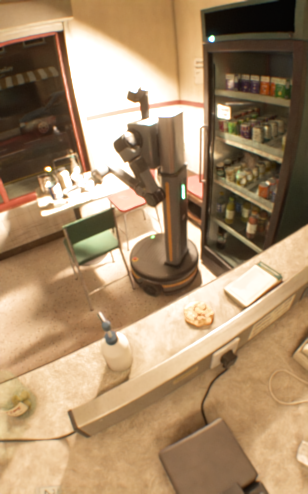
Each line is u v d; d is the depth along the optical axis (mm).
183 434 489
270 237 1365
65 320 1885
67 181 2046
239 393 550
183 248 1893
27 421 523
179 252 1830
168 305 799
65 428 513
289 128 995
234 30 982
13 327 1850
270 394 534
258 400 528
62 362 661
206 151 1604
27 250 2669
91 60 1991
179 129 1369
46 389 596
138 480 412
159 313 776
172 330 722
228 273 884
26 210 2439
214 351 555
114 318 1870
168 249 1821
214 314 752
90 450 470
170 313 772
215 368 613
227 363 555
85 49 1909
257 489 299
